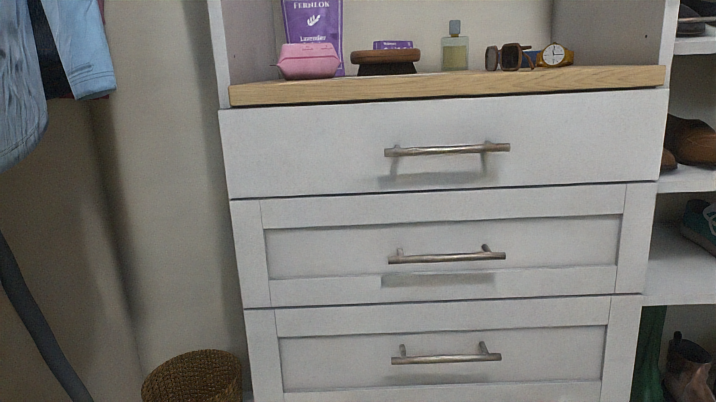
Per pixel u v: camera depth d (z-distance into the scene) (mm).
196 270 1179
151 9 1011
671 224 1123
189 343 1236
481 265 725
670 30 642
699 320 1211
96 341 1058
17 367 821
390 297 732
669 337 1225
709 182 741
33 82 558
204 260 1171
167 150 1095
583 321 743
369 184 682
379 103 651
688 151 838
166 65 1043
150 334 1230
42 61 789
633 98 647
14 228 828
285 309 739
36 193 887
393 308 738
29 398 846
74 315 984
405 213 695
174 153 1097
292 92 645
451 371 778
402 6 1007
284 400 786
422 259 667
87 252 1038
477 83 641
